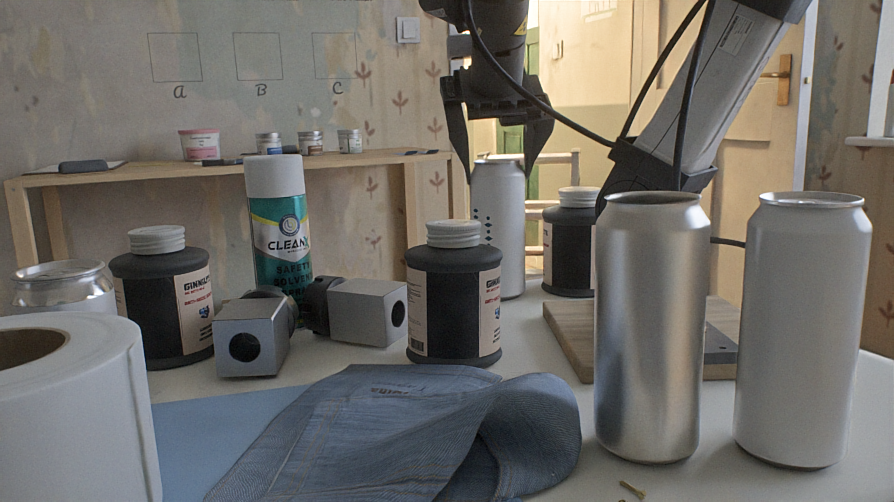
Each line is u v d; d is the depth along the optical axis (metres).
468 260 0.565
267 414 0.515
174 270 0.614
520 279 0.800
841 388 0.397
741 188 2.290
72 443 0.326
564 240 0.792
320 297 0.669
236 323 0.579
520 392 0.422
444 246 0.585
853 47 2.051
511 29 0.673
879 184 2.023
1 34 1.991
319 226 2.424
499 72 0.538
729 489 0.399
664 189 0.576
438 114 2.493
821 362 0.392
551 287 0.818
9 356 0.401
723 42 0.534
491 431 0.446
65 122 2.093
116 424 0.350
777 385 0.405
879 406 0.496
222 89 2.226
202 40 2.178
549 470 0.414
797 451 0.406
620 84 3.130
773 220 0.394
